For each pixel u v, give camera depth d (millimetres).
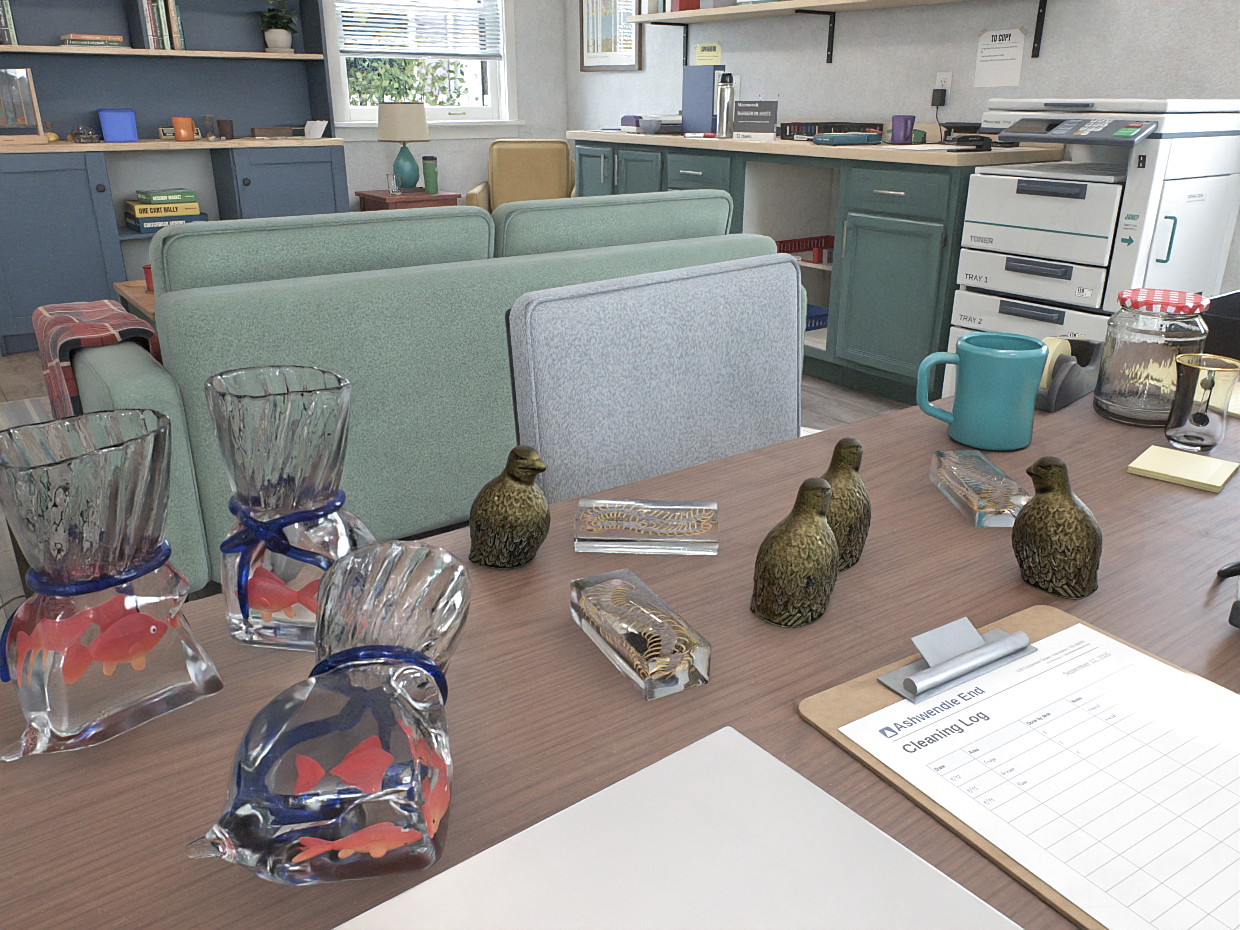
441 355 2057
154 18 4278
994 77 3606
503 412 2194
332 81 4995
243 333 1801
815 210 4307
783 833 395
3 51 4031
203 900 421
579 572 710
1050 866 437
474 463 2185
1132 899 420
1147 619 651
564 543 756
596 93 5582
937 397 3508
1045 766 502
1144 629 639
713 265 1097
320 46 4690
